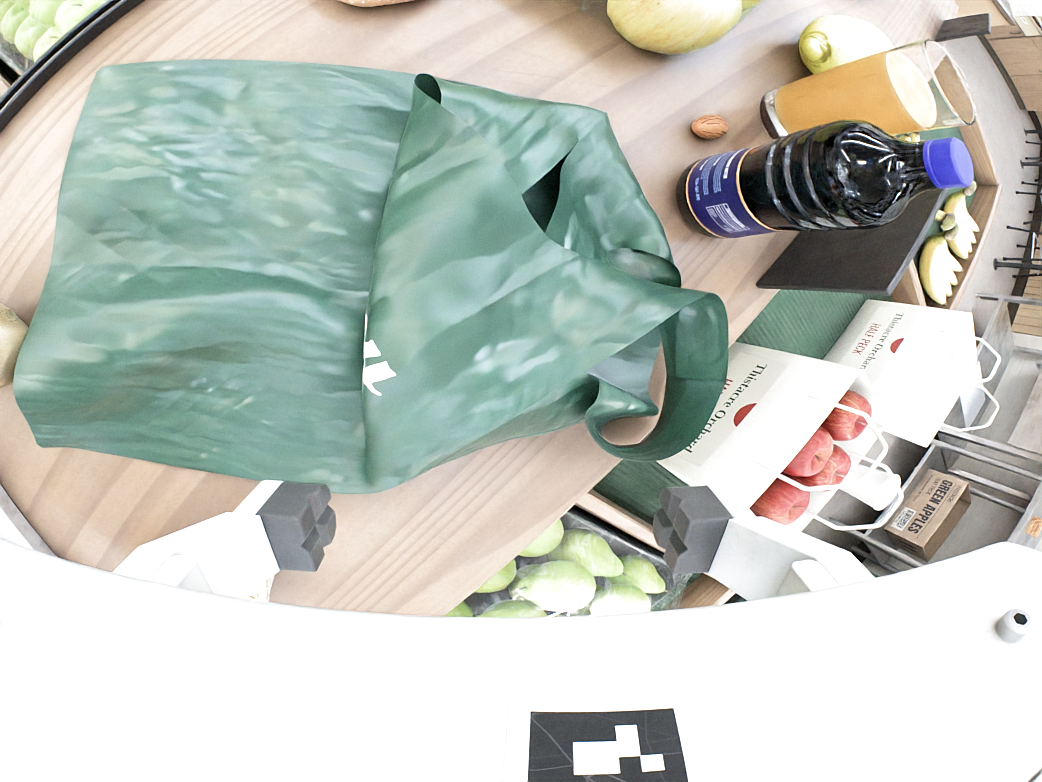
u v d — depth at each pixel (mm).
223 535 73
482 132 187
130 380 186
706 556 86
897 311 533
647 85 238
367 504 256
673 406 282
